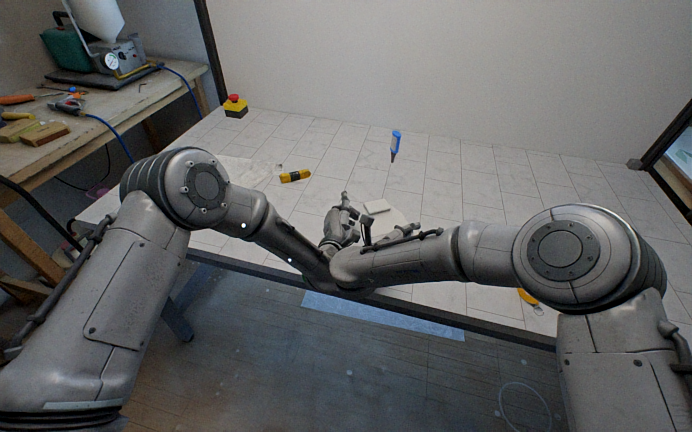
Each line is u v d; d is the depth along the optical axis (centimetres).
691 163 104.4
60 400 20.6
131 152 197.8
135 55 141.0
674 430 18.0
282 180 92.1
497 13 87.6
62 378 21.2
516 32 89.4
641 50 84.8
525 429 114.2
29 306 144.1
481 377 127.0
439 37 95.3
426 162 103.5
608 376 20.8
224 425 112.5
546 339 61.4
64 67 138.6
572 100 97.3
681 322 63.3
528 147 111.0
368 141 112.4
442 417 116.3
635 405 19.3
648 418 18.7
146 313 27.0
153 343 133.3
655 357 19.9
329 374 126.2
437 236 38.2
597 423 20.3
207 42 113.6
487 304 65.1
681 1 76.5
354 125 121.0
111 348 24.2
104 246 27.1
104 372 23.5
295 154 104.8
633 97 92.6
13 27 129.7
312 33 104.2
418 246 39.9
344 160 103.0
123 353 24.9
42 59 141.8
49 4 140.4
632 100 93.1
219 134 113.0
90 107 122.0
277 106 126.7
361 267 47.9
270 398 119.3
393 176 97.2
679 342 19.9
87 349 22.9
